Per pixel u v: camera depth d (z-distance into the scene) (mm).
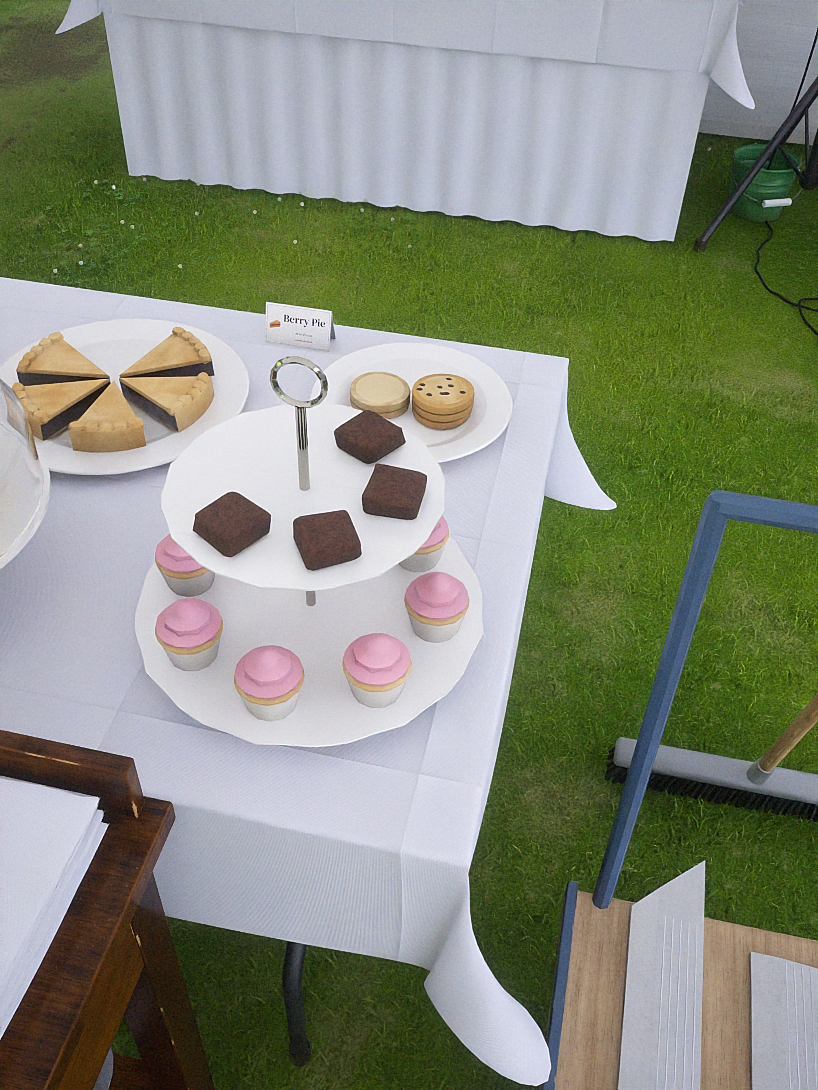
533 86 2996
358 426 960
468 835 885
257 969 1567
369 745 949
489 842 1731
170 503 910
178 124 3318
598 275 3092
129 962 840
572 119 3033
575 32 2853
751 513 977
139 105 3302
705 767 1719
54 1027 686
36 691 983
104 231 3214
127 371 1296
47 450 1214
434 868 885
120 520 1157
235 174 3376
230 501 882
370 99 3126
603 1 2784
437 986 1001
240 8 3006
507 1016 986
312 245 3180
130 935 831
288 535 885
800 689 1981
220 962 1573
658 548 2224
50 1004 697
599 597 2122
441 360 1367
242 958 1578
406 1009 1513
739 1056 1299
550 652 2032
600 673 1980
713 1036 1316
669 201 3135
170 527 888
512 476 1228
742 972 1377
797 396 2668
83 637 1033
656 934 1401
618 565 2191
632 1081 1264
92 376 1292
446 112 3104
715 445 2502
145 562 1110
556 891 1666
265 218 3300
